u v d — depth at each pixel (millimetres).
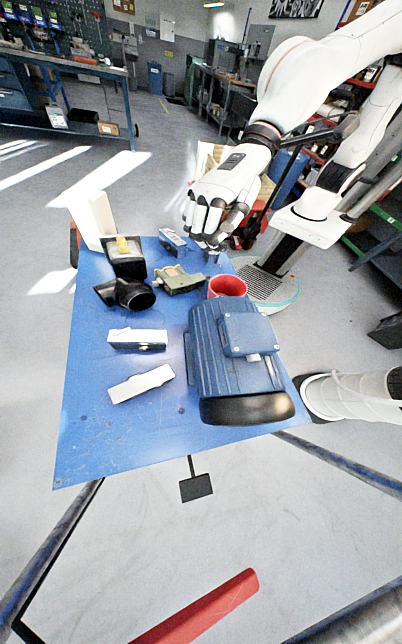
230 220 315
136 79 5872
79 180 2319
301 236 849
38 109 3617
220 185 300
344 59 271
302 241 1136
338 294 1796
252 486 904
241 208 314
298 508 883
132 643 156
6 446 861
